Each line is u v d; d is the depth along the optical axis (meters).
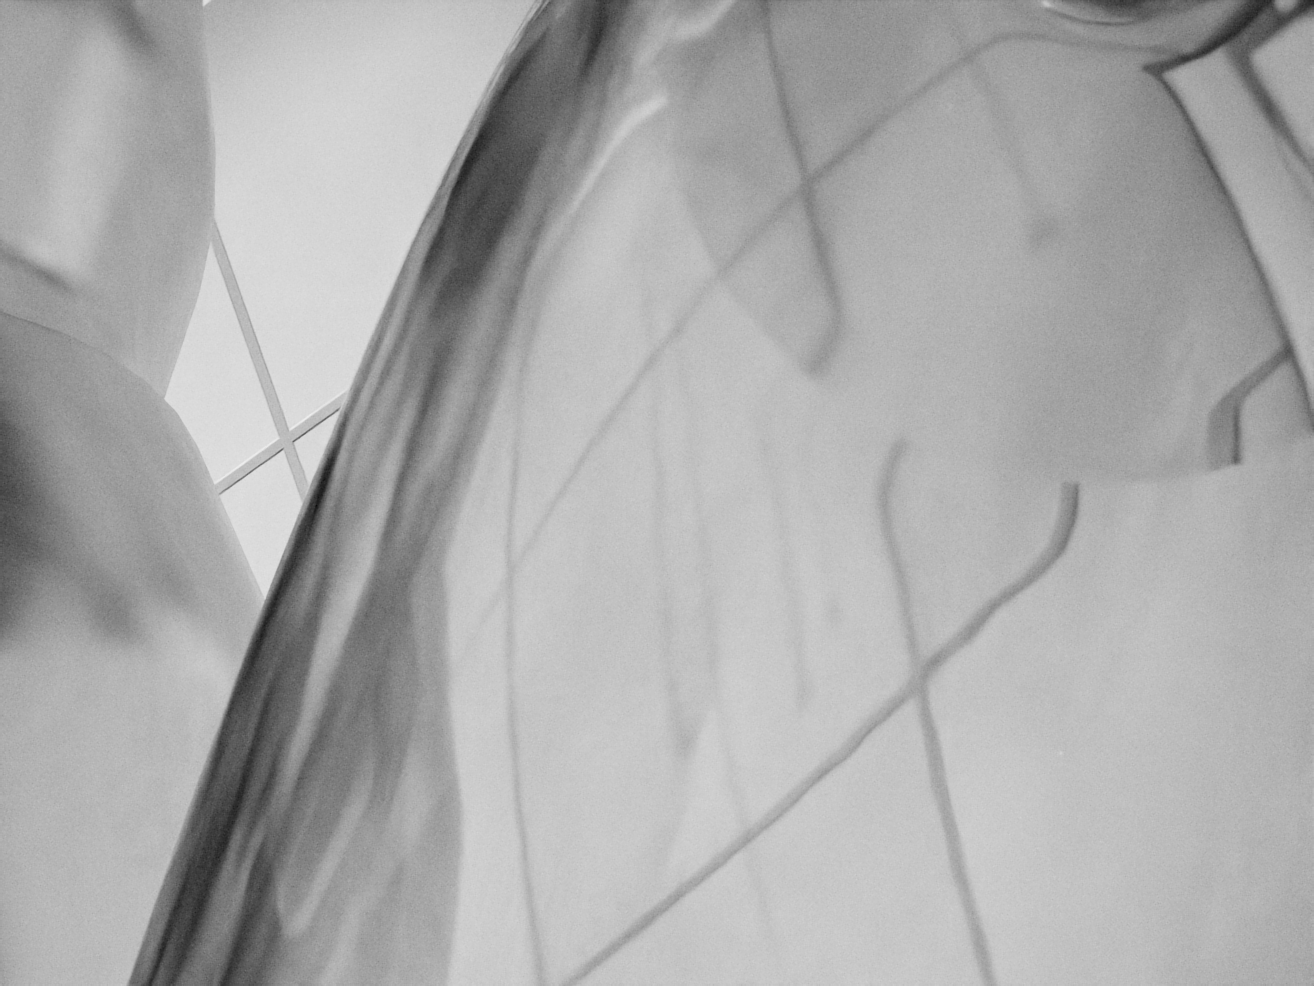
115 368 0.255
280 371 0.544
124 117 0.269
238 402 0.550
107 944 0.221
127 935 0.223
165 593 0.238
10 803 0.217
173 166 0.281
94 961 0.220
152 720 0.231
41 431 0.237
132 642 0.231
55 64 0.257
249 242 0.553
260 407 0.546
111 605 0.231
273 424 0.544
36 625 0.223
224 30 0.563
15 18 0.252
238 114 0.558
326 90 0.545
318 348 0.539
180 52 0.281
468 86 0.524
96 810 0.223
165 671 0.234
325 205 0.542
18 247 0.255
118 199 0.270
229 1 0.563
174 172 0.281
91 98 0.263
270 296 0.548
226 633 0.245
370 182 0.536
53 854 0.219
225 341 0.554
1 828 0.216
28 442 0.235
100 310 0.268
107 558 0.234
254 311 0.550
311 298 0.541
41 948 0.216
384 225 0.532
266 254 0.550
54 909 0.218
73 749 0.223
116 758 0.226
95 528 0.235
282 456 0.542
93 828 0.223
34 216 0.257
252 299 0.551
